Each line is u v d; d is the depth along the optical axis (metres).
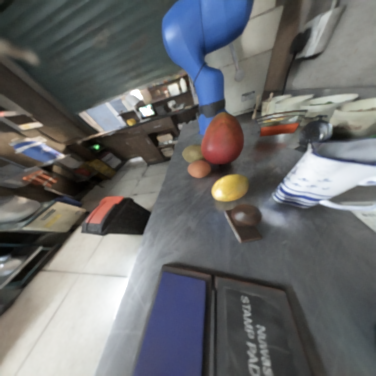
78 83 1.579
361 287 0.094
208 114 0.437
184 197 0.234
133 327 0.110
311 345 0.080
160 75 1.503
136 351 0.094
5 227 1.069
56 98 1.730
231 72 0.472
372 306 0.086
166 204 0.232
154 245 0.170
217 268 0.128
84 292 0.816
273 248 0.129
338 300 0.092
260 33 0.386
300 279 0.106
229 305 0.101
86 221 0.770
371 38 0.251
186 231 0.174
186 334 0.092
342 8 0.279
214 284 0.119
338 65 0.315
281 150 0.275
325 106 0.280
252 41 0.401
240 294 0.104
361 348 0.075
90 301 0.764
